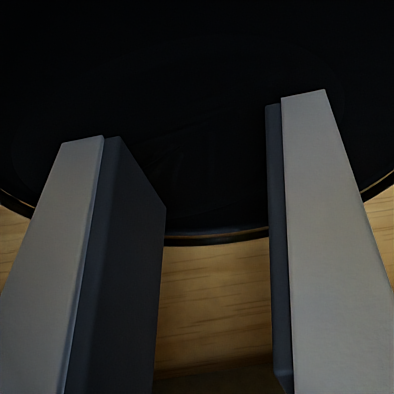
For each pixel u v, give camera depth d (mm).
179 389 215
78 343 64
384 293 59
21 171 114
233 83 103
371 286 60
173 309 209
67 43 92
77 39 91
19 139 107
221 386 216
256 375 218
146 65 97
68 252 70
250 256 218
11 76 95
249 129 113
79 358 63
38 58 93
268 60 100
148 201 85
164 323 207
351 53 102
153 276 82
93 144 79
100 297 68
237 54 98
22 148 109
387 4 94
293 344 58
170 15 90
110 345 68
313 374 56
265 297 211
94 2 87
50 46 92
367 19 96
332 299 60
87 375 62
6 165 112
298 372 57
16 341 65
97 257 70
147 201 84
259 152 119
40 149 109
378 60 104
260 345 204
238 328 206
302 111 75
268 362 214
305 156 71
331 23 96
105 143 79
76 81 98
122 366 69
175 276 214
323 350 57
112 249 72
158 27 92
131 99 102
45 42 91
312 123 74
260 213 138
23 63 94
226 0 90
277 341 60
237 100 106
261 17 93
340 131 118
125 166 80
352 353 57
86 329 65
